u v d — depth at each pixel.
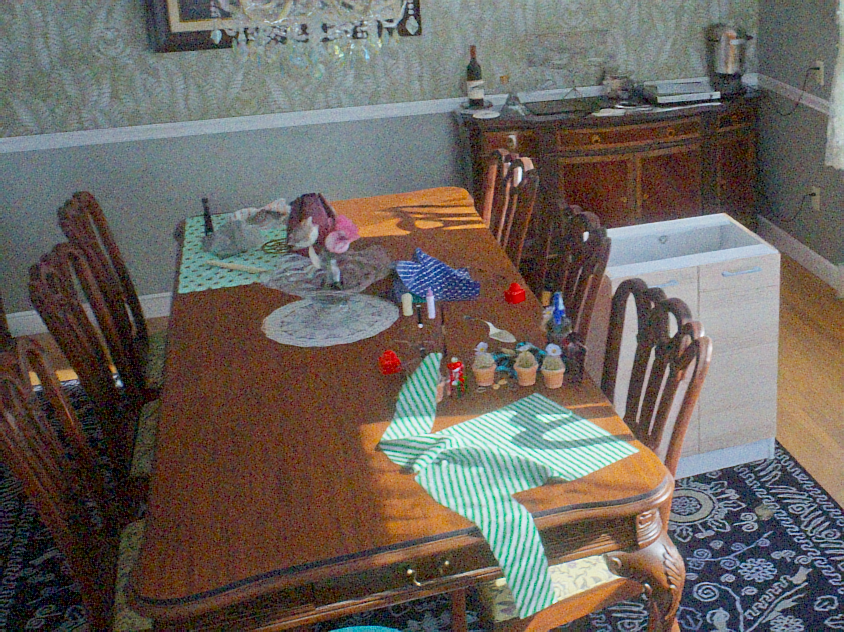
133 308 3.798
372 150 5.300
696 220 3.972
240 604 2.075
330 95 5.150
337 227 3.178
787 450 3.968
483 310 3.256
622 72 5.482
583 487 2.346
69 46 4.650
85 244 3.479
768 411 3.819
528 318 3.202
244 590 2.032
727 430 3.769
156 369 3.566
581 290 3.330
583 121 5.189
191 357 2.938
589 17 5.552
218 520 2.214
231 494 2.306
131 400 3.330
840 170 5.294
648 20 5.683
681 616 3.095
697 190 5.594
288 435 2.547
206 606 1.990
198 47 4.817
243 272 3.540
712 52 5.878
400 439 2.484
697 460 3.793
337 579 2.138
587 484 2.358
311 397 2.727
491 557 2.265
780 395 4.384
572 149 5.249
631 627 3.049
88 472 2.657
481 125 5.115
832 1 5.172
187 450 2.476
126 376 3.307
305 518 2.226
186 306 3.272
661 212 5.503
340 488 2.334
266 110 5.052
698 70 5.874
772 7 5.766
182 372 2.852
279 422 2.605
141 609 1.975
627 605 3.140
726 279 3.598
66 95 4.698
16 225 4.757
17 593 3.144
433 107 5.352
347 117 5.201
